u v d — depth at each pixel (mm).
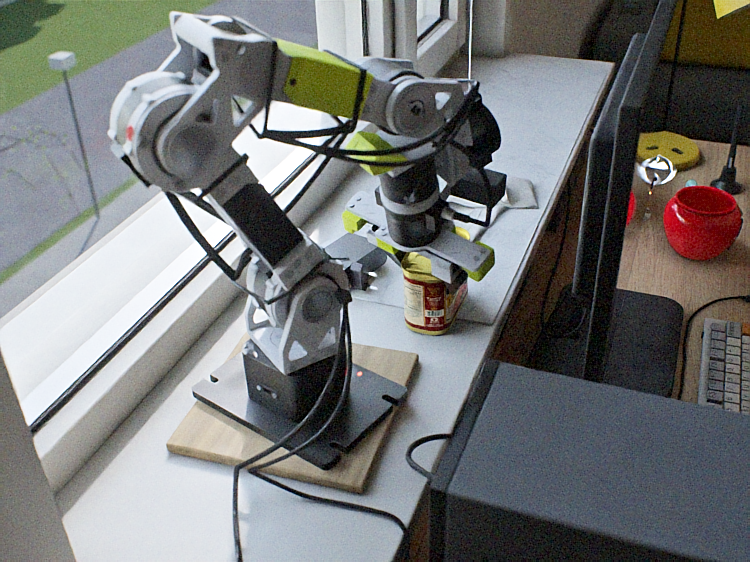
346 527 714
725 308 1169
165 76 624
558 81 1581
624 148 687
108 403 803
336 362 725
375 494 744
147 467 779
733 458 586
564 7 2307
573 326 1090
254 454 774
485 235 1111
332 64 649
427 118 715
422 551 839
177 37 637
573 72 1619
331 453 760
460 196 855
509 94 1531
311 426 790
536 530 557
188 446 785
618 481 572
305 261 718
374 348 901
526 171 1266
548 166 1278
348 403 816
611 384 1024
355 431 783
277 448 726
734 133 1413
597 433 612
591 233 851
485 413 633
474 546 588
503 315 968
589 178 821
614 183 707
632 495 561
